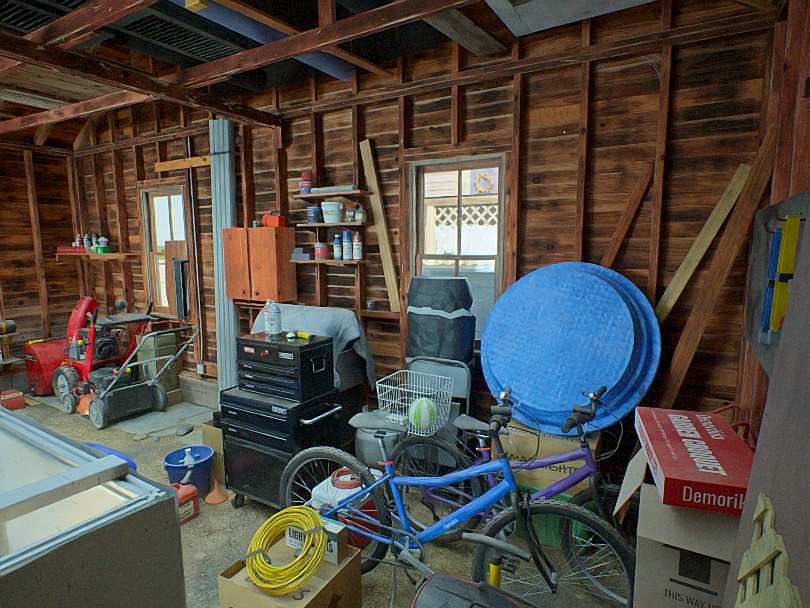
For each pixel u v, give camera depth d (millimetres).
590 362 2432
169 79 3148
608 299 2485
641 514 1449
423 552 2055
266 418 2699
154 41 2637
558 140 2883
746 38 2377
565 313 2586
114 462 548
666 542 1386
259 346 2759
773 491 770
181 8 2405
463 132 3186
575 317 2549
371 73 3485
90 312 5291
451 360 2876
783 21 2192
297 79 3731
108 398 4262
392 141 3469
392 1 3232
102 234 5444
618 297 2463
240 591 1881
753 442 1955
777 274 1294
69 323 5164
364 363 3736
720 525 1357
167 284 4889
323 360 2795
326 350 2826
